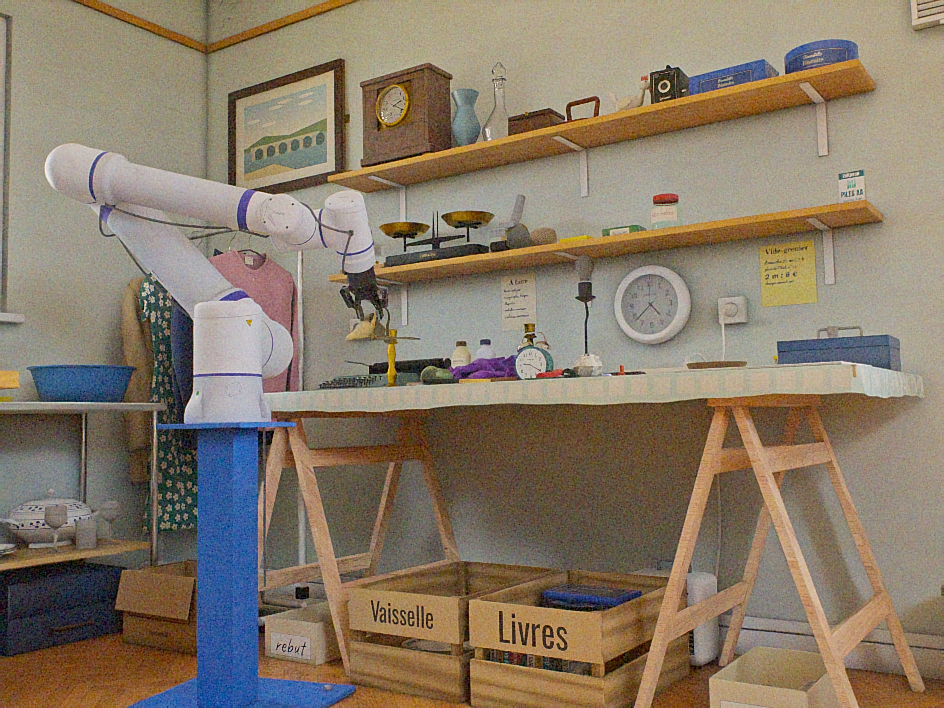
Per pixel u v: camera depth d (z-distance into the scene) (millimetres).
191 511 3414
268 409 2195
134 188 2259
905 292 2366
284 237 2234
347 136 3470
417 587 2585
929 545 2304
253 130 3740
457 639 2170
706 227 2452
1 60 3191
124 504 3480
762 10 2613
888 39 2422
